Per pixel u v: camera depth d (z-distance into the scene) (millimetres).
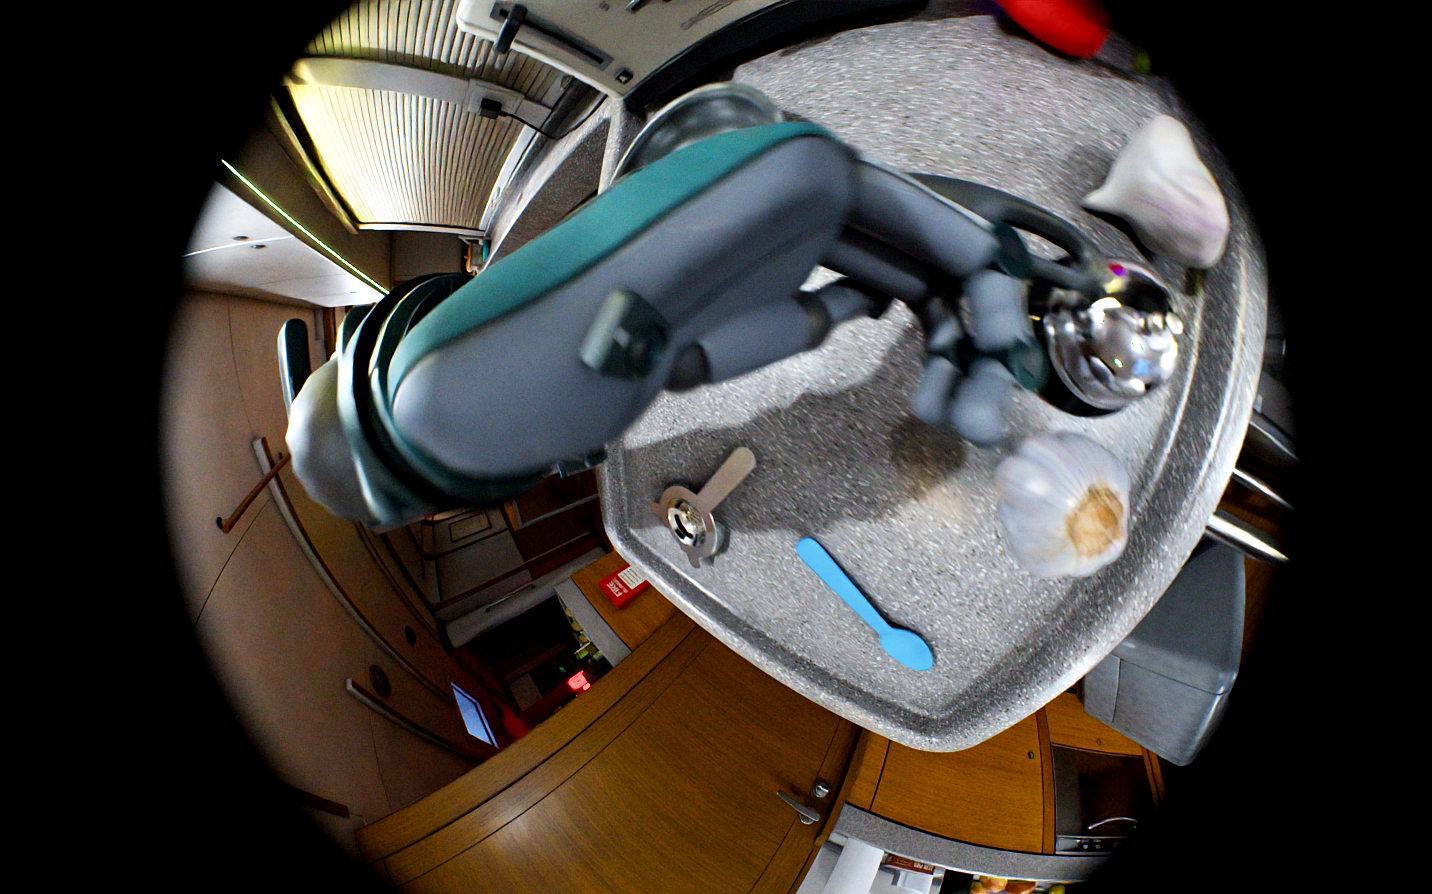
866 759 479
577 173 295
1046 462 54
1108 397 51
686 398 233
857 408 149
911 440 134
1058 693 61
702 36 84
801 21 65
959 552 125
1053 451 54
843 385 151
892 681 165
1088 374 55
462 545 2244
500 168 388
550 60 83
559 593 1030
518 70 146
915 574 144
